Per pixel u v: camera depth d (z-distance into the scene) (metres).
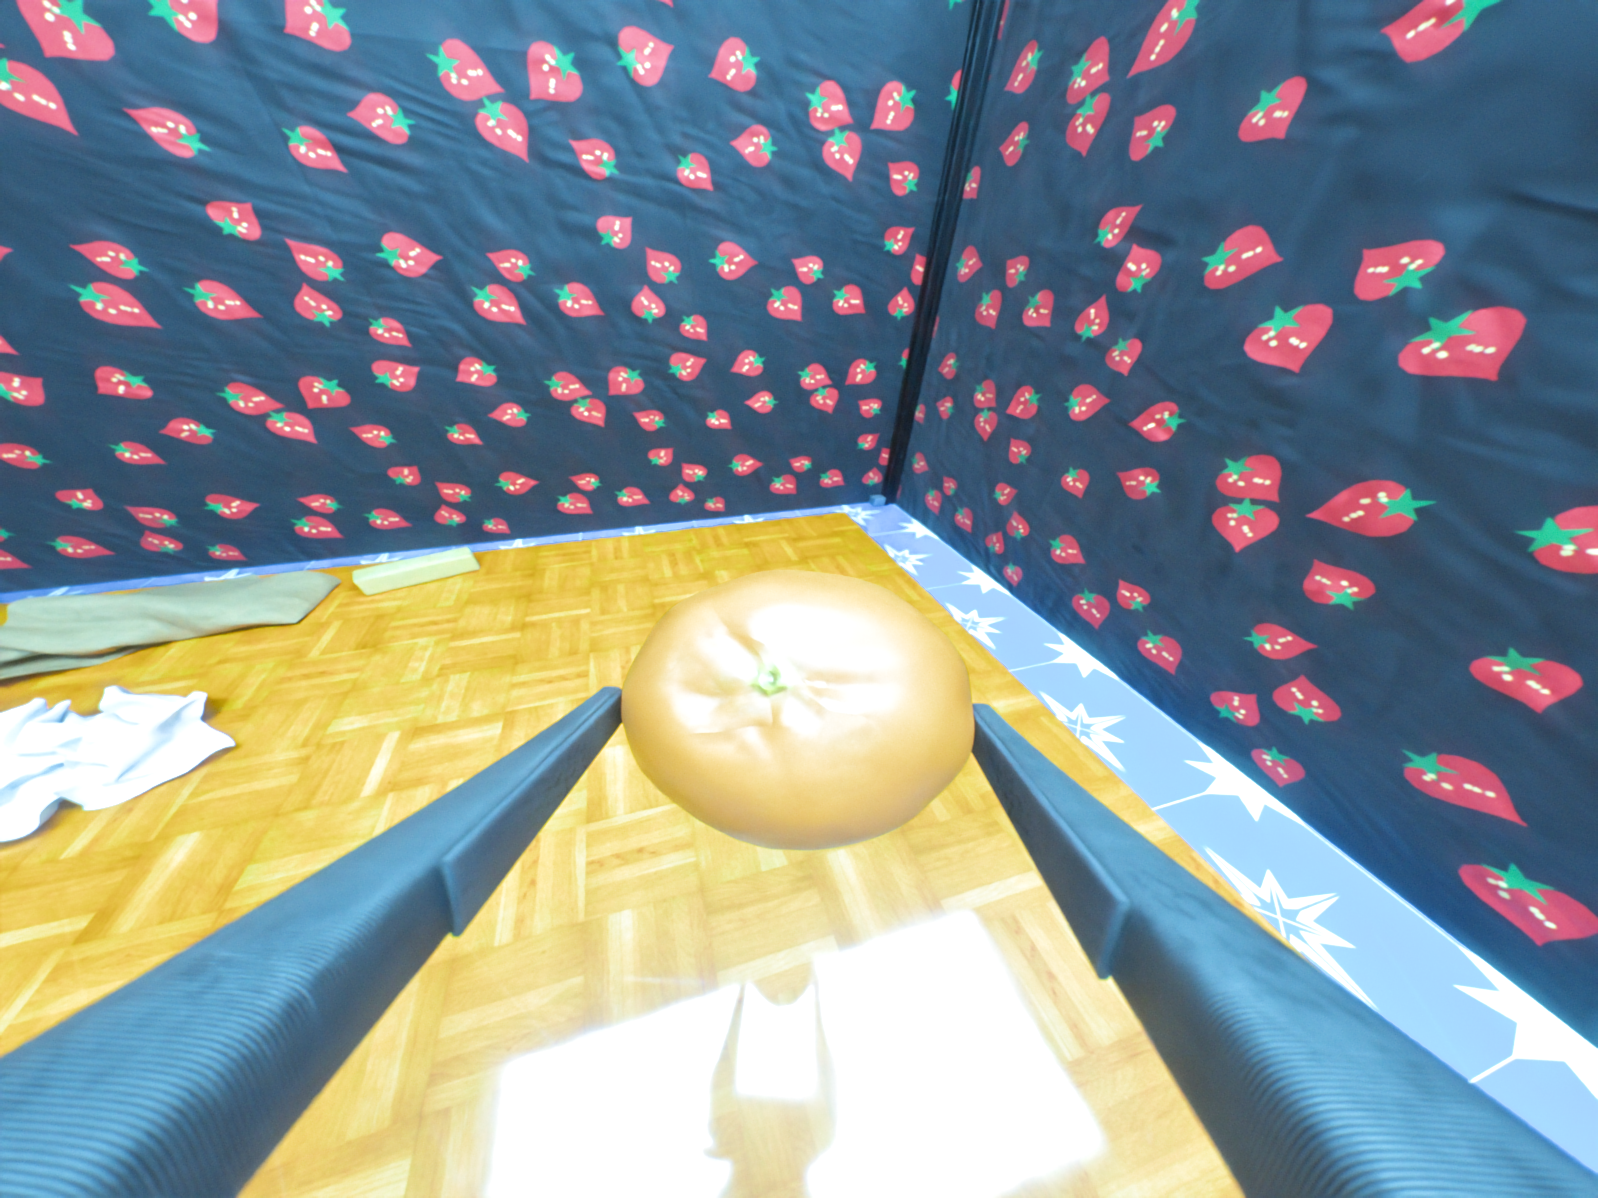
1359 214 0.257
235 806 0.346
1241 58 0.287
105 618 0.472
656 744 0.074
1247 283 0.308
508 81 0.393
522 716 0.418
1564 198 0.203
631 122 0.428
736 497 0.746
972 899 0.299
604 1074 0.232
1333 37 0.252
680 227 0.490
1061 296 0.435
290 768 0.372
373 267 0.452
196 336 0.454
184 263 0.418
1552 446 0.218
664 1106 0.223
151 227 0.399
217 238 0.413
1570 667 0.227
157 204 0.391
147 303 0.430
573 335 0.533
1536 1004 0.259
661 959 0.271
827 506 0.807
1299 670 0.328
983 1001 0.257
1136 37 0.335
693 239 0.500
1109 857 0.052
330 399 0.517
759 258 0.527
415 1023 0.247
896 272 0.574
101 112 0.354
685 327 0.557
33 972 0.263
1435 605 0.263
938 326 0.607
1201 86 0.308
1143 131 0.344
